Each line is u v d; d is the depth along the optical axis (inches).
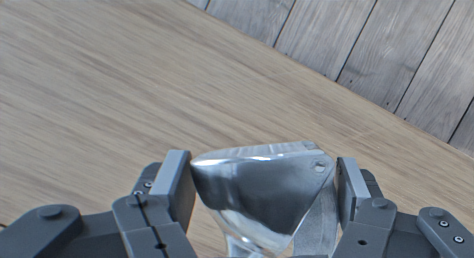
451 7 37.75
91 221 4.45
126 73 9.57
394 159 10.92
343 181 6.10
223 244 10.87
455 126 40.28
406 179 11.10
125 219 4.26
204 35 9.60
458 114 40.03
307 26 36.30
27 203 9.98
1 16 8.98
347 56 37.37
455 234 5.00
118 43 9.40
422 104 39.32
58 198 10.05
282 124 10.32
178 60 9.65
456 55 38.62
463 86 39.42
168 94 9.80
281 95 10.15
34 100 9.46
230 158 5.35
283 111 10.25
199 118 10.03
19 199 9.94
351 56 37.41
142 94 9.73
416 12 37.22
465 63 38.91
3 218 9.99
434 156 11.05
